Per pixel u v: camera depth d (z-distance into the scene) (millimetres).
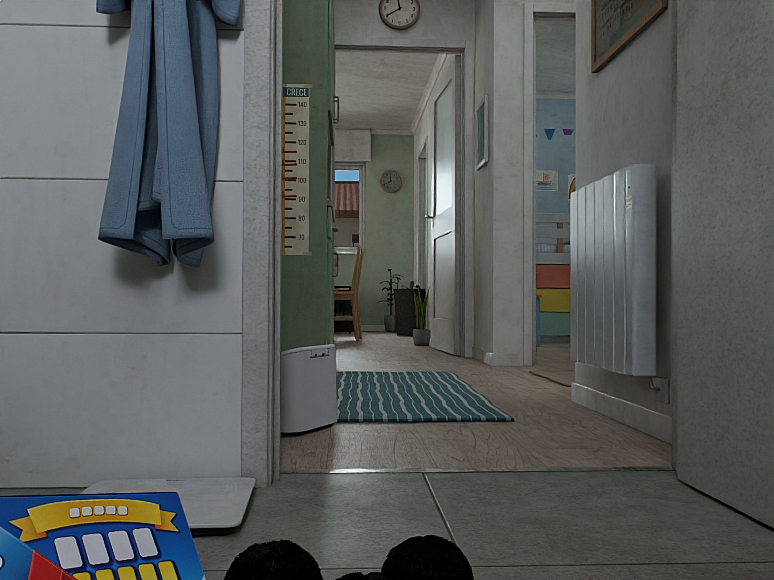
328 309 3854
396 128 9026
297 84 3856
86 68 1429
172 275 1433
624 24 2204
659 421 1942
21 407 1414
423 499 1348
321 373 2063
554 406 2558
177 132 1256
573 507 1299
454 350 4902
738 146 1261
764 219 1184
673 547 1089
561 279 6451
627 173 1955
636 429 2101
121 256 1428
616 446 1852
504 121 4208
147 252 1347
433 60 6478
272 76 1448
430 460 1679
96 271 1425
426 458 1701
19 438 1414
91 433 1421
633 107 2158
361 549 1075
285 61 3855
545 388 3091
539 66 6631
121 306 1427
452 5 4827
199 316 1435
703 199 1379
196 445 1432
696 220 1405
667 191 1928
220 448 1435
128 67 1295
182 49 1276
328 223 3877
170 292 1432
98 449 1422
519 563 1020
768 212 1173
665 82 1943
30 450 1414
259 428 1426
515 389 3052
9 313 1415
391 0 4785
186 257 1374
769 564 1020
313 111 3860
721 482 1310
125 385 1426
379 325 9067
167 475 1428
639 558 1042
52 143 1424
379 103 7891
